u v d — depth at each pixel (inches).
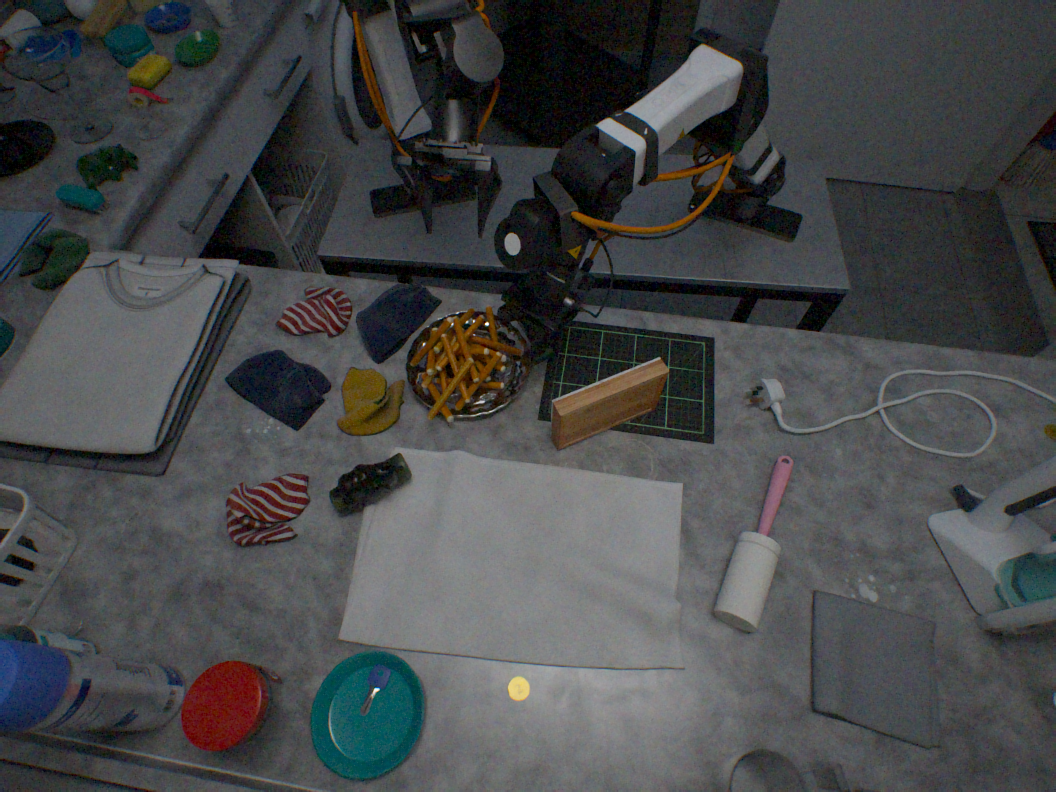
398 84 35.94
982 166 86.84
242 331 34.84
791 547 27.81
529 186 44.44
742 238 41.35
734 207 41.21
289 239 66.33
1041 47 70.83
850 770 23.31
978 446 30.25
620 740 23.97
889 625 25.67
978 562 25.58
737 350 33.52
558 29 73.67
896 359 33.02
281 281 36.76
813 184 43.99
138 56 48.31
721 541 28.01
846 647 25.14
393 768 23.62
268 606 26.88
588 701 24.70
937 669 25.07
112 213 40.13
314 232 72.67
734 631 25.98
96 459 30.65
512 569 27.40
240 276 35.81
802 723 24.16
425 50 26.55
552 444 30.74
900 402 31.26
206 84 47.50
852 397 31.84
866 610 25.98
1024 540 26.02
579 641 25.75
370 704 24.58
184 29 51.73
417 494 29.36
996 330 76.71
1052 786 22.93
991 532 26.62
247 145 53.75
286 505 29.06
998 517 26.04
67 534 27.71
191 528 28.81
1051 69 72.63
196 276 34.83
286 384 32.07
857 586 26.85
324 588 27.24
